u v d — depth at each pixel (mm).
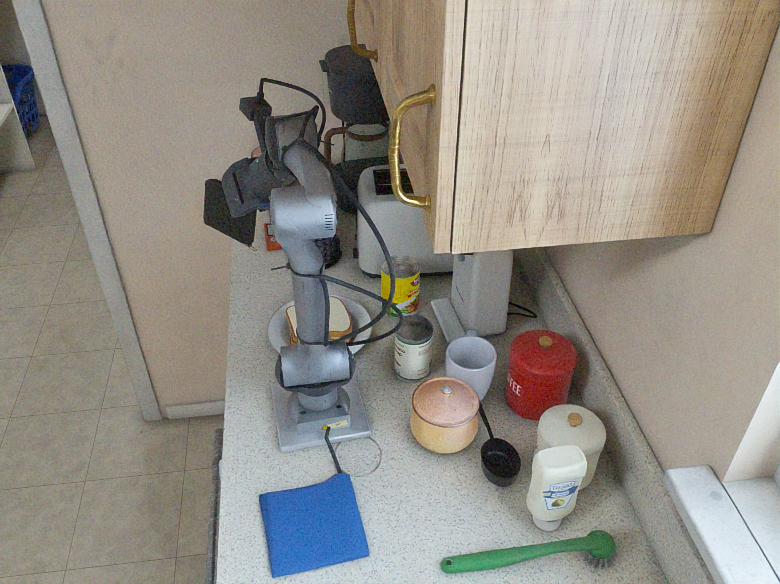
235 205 1257
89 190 1852
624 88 705
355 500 1073
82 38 1627
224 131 1816
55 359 2643
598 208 791
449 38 651
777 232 718
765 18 678
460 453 1156
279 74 1744
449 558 995
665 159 763
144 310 2131
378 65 1149
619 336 1117
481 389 1197
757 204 746
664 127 738
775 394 766
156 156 1832
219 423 2401
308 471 1129
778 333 730
